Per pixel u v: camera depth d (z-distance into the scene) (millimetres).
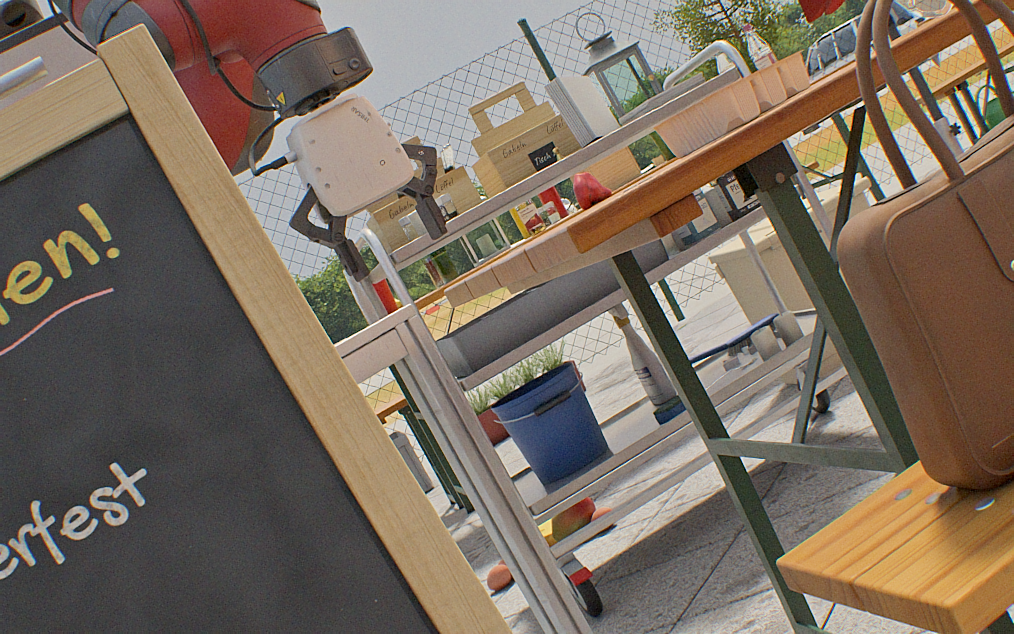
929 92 4990
